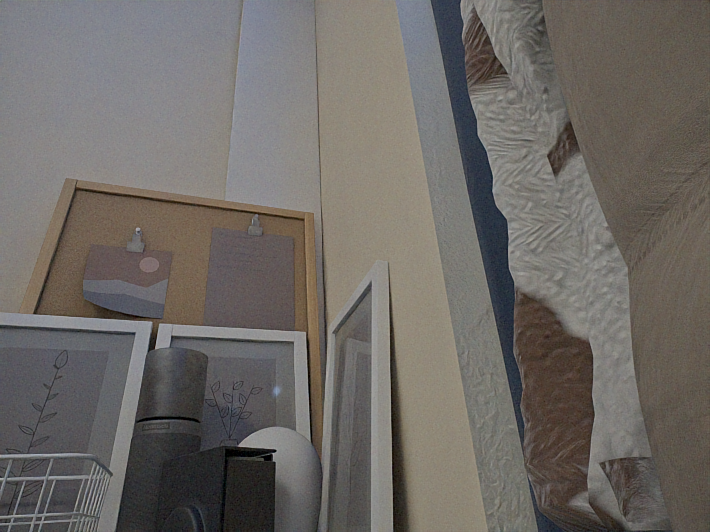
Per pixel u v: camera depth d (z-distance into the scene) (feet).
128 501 1.628
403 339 1.700
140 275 2.491
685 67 0.527
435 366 1.450
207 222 2.816
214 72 3.645
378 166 2.162
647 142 0.590
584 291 0.910
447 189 1.659
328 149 3.205
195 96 3.461
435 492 1.373
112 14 3.590
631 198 0.642
